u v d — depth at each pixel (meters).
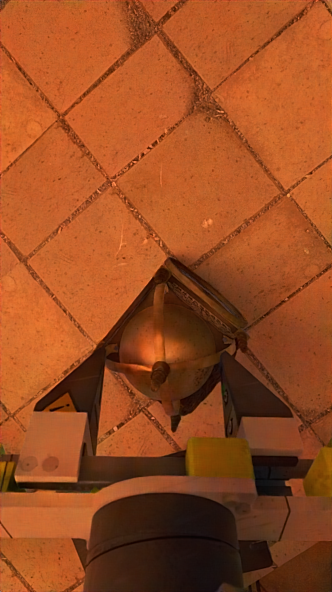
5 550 0.416
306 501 0.148
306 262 0.349
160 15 0.336
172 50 0.338
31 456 0.153
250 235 0.351
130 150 0.352
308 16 0.325
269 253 0.351
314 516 0.148
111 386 0.381
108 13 0.340
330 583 1.254
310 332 0.356
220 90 0.338
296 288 0.353
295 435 0.165
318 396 0.363
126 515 0.132
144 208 0.357
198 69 0.338
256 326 0.360
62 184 0.362
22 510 0.144
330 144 0.335
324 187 0.340
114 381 0.381
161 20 0.336
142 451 0.387
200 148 0.346
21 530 0.155
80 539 0.395
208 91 0.340
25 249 0.373
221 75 0.337
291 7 0.325
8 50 0.352
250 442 0.162
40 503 0.143
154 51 0.340
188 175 0.350
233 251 0.354
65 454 0.154
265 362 0.364
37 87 0.353
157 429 0.382
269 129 0.338
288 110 0.335
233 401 0.191
